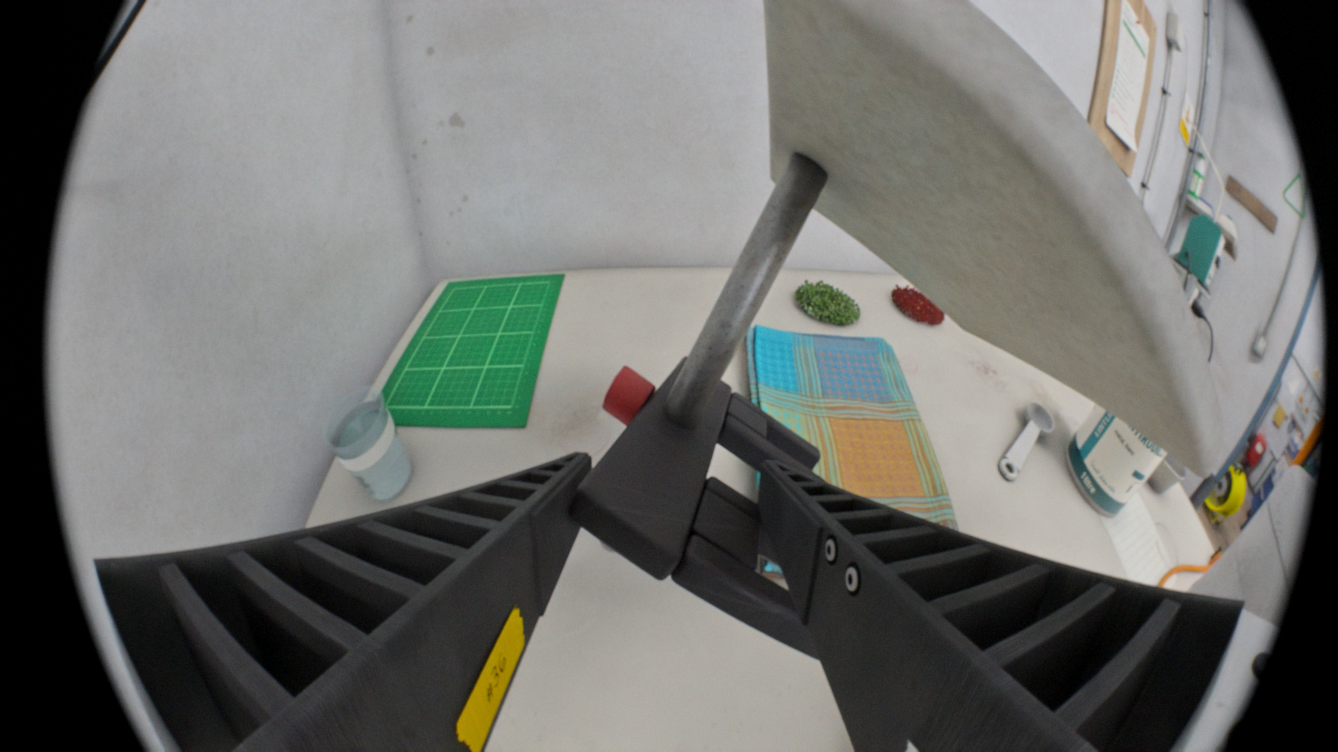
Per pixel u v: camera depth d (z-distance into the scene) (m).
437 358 0.337
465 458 0.260
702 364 0.106
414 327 0.378
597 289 0.452
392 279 0.365
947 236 0.066
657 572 0.072
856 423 0.296
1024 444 0.278
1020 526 0.225
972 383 0.362
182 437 0.082
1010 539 0.218
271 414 0.175
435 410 0.288
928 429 0.309
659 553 0.071
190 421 0.091
